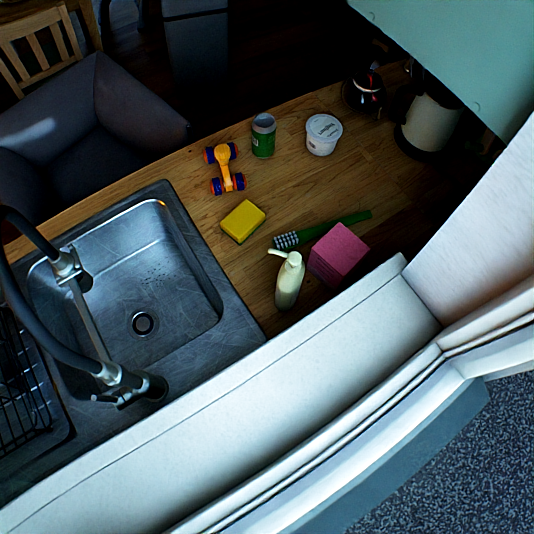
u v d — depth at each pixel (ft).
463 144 3.825
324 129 3.288
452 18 1.238
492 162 3.692
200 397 1.772
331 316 2.079
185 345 2.517
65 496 1.412
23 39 7.835
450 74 1.390
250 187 3.195
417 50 1.460
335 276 2.644
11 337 2.232
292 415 1.803
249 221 2.908
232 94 7.672
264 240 2.991
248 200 2.997
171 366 2.432
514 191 1.294
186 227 2.931
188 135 4.333
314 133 3.250
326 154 3.447
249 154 3.352
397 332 2.089
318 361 1.953
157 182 3.070
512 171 1.260
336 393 1.887
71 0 5.139
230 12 9.114
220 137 3.395
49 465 1.951
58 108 4.282
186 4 5.594
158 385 2.167
